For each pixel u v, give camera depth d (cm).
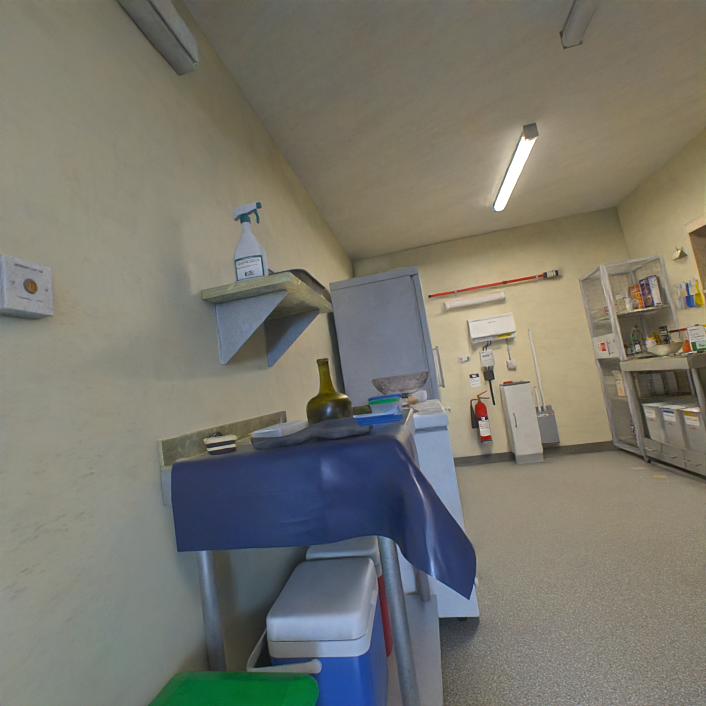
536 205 405.9
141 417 93.6
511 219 435.8
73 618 68.6
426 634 137.9
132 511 85.8
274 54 182.3
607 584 181.8
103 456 80.9
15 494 62.7
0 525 59.9
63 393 74.3
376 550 133.8
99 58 99.6
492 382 456.3
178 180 127.6
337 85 206.8
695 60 225.1
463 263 473.1
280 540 87.1
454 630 165.5
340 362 330.3
